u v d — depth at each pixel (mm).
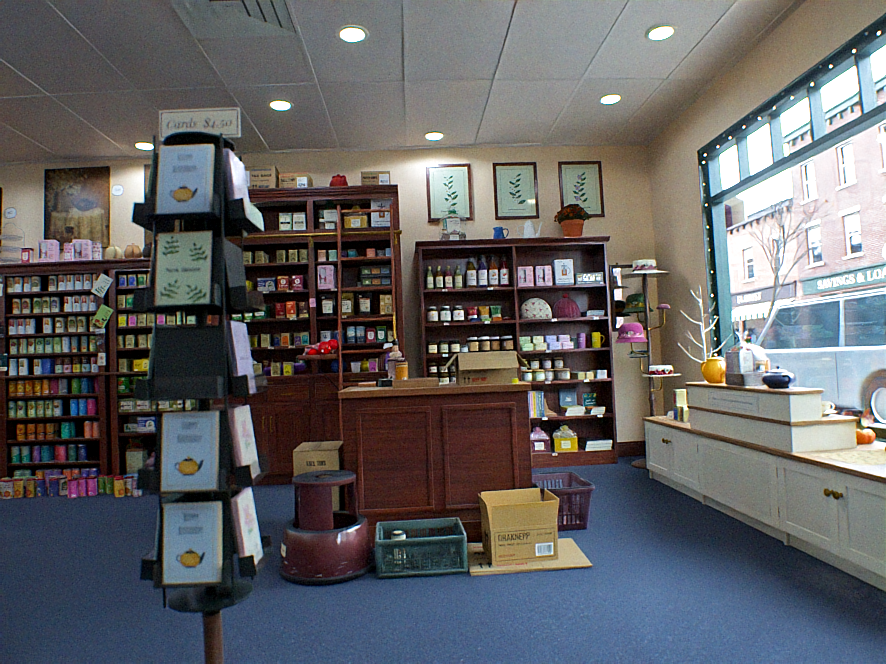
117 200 5060
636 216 5271
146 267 4719
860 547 2159
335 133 4786
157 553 1292
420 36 3371
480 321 4856
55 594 2392
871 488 2092
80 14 2948
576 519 3072
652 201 5254
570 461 4840
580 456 4846
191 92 3916
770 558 2496
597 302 5168
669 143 4851
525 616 2077
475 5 3084
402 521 2792
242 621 2114
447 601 2240
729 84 3889
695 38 3475
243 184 1454
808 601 2044
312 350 4332
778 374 2741
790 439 2590
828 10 2901
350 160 5174
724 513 3230
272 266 4846
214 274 1319
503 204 5209
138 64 3501
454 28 3301
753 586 2214
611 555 2664
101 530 3376
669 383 5057
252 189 4756
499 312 5097
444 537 2518
